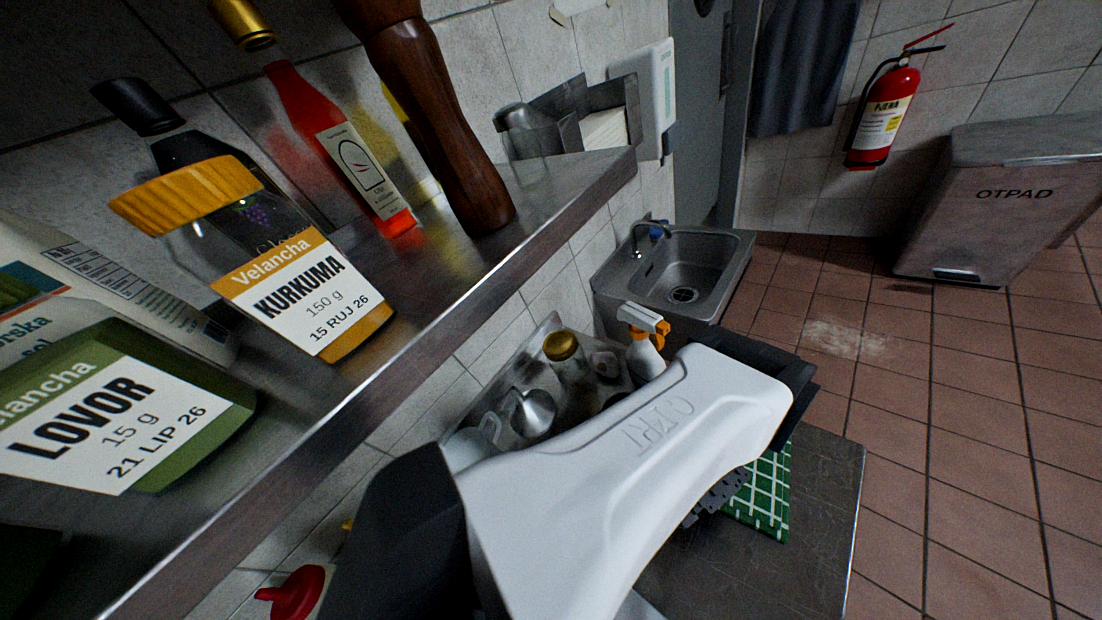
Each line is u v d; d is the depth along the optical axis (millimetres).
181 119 210
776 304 1570
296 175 332
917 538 851
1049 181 982
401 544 81
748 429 143
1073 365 1003
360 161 289
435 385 545
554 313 735
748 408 144
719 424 132
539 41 520
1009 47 1055
